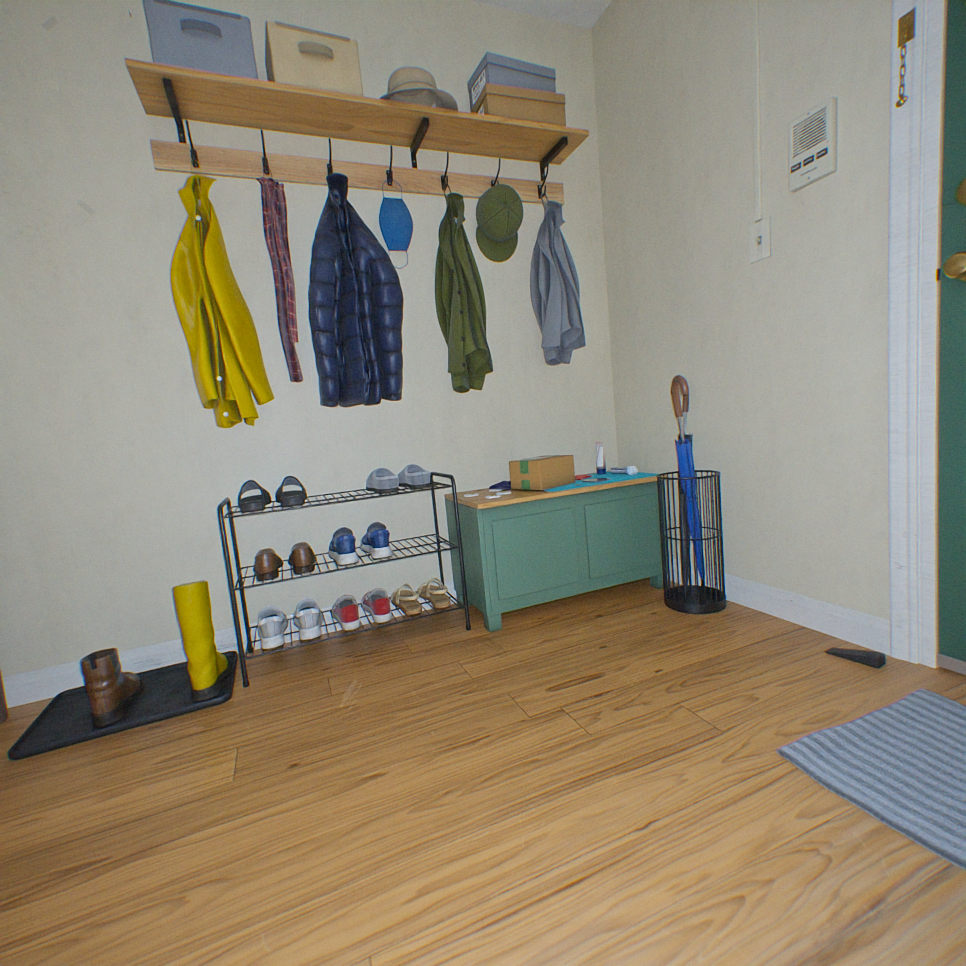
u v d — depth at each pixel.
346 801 1.021
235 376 1.606
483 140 1.927
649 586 2.089
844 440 1.428
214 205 1.703
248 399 1.627
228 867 0.892
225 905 0.820
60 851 0.973
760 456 1.679
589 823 0.907
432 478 2.013
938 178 1.172
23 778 1.213
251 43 1.532
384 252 1.728
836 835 0.841
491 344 2.105
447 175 1.973
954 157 1.146
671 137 1.853
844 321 1.389
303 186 1.800
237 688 1.548
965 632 1.237
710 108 1.691
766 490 1.675
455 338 1.884
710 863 0.809
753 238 1.598
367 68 1.854
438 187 1.963
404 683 1.474
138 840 0.978
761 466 1.680
